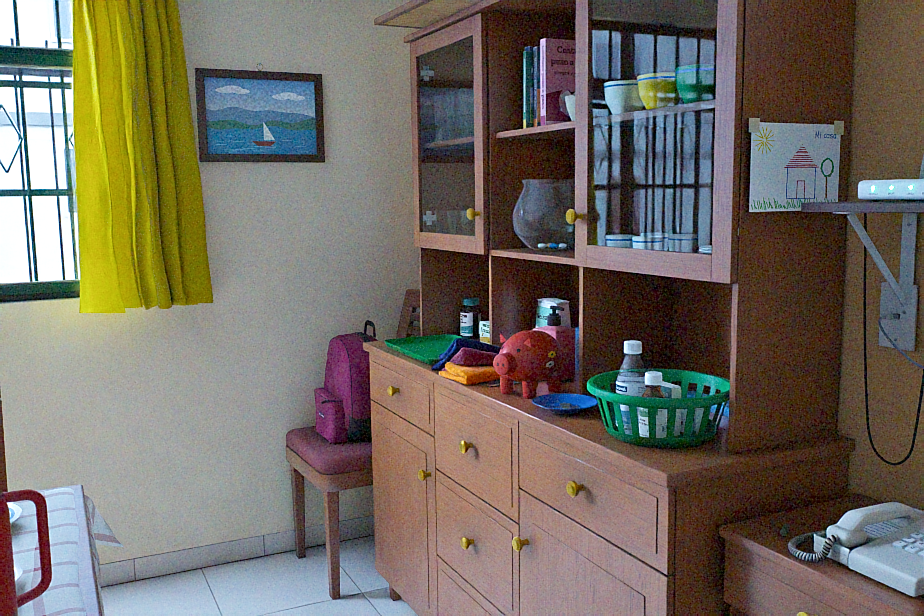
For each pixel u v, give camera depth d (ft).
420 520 8.044
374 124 10.564
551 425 5.704
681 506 4.770
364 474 9.309
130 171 9.013
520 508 6.275
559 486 5.748
